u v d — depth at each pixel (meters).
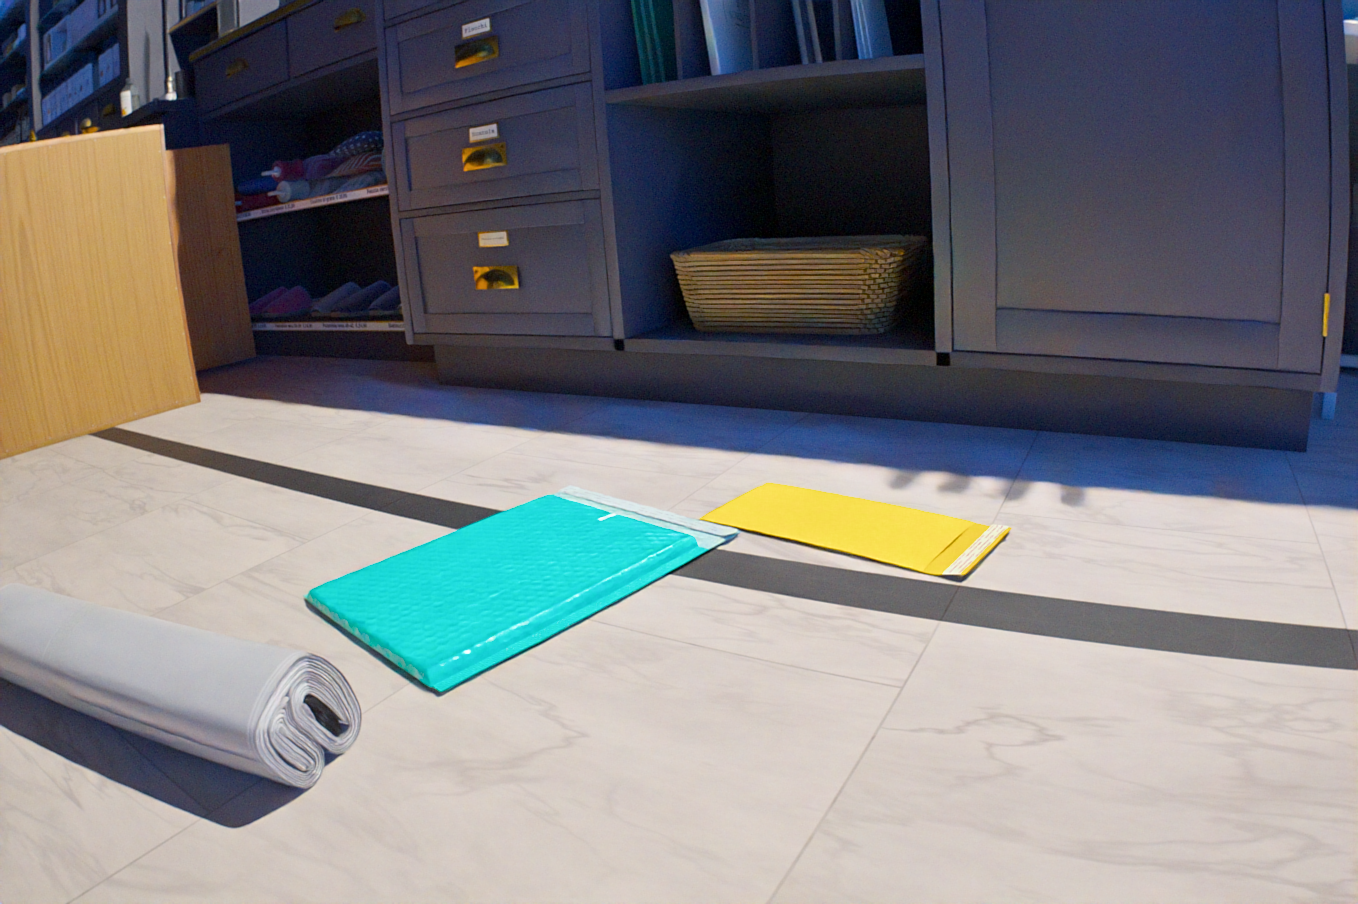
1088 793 0.429
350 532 0.888
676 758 0.501
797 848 0.417
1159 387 0.984
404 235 1.469
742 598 0.703
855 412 1.198
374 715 0.550
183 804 0.440
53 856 0.373
